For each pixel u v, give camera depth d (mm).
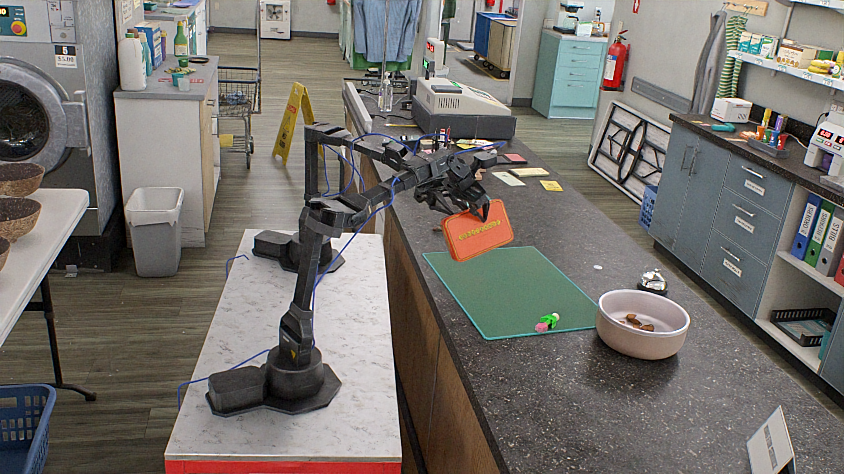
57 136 3308
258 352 1758
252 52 10290
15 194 2282
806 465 1320
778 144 3522
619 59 5828
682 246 4224
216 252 4067
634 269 2083
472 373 1518
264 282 2100
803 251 3333
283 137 5683
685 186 4190
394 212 2368
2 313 1713
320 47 11195
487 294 1855
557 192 2676
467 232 1780
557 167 6169
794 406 1496
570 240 2249
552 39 7734
